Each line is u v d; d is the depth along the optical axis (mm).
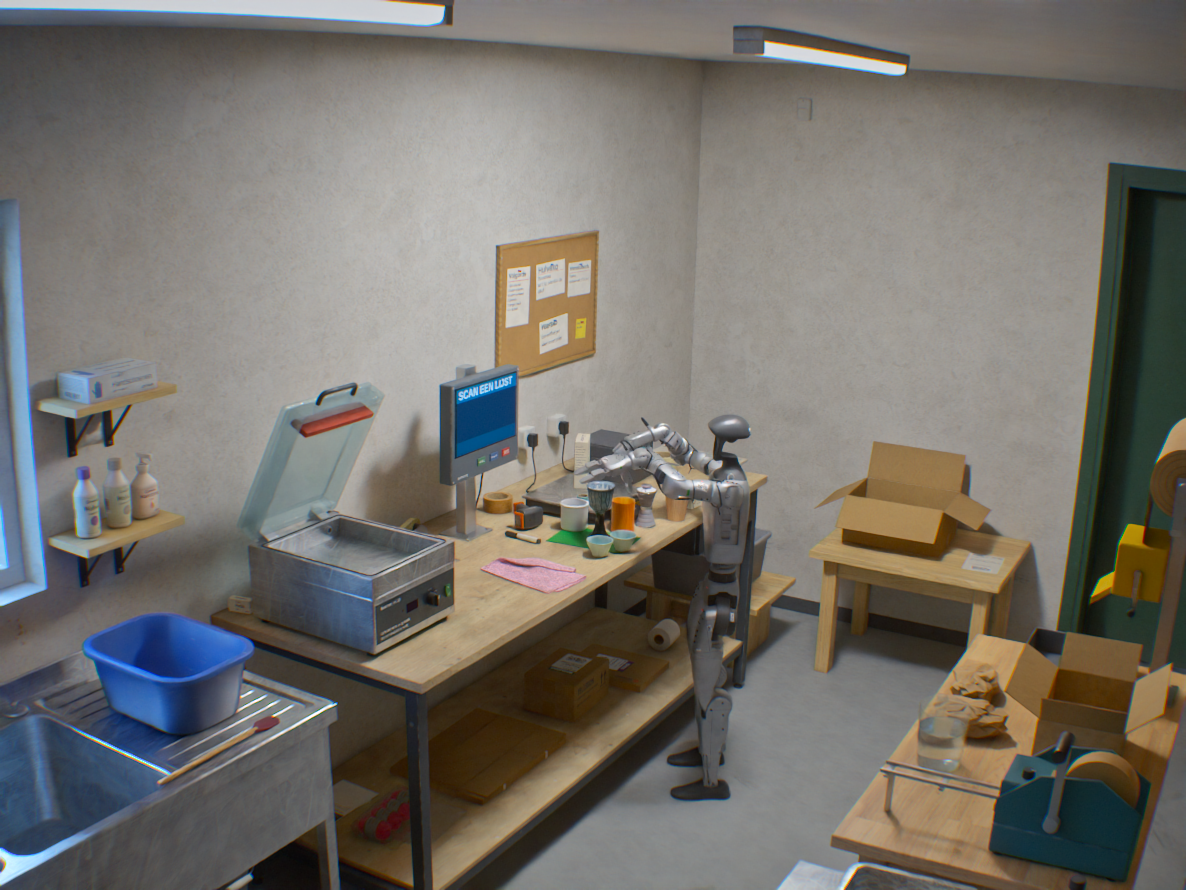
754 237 5768
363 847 3628
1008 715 2945
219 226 3340
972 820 2592
